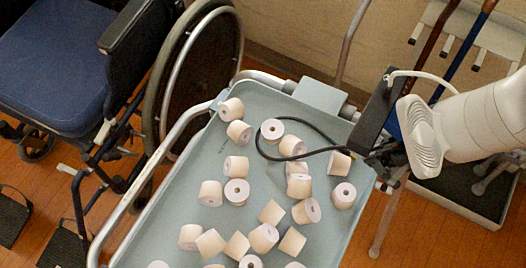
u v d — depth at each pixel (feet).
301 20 5.052
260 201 2.352
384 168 1.821
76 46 4.082
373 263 4.872
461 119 1.445
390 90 1.700
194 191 2.388
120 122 3.857
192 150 2.420
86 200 5.299
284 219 2.303
